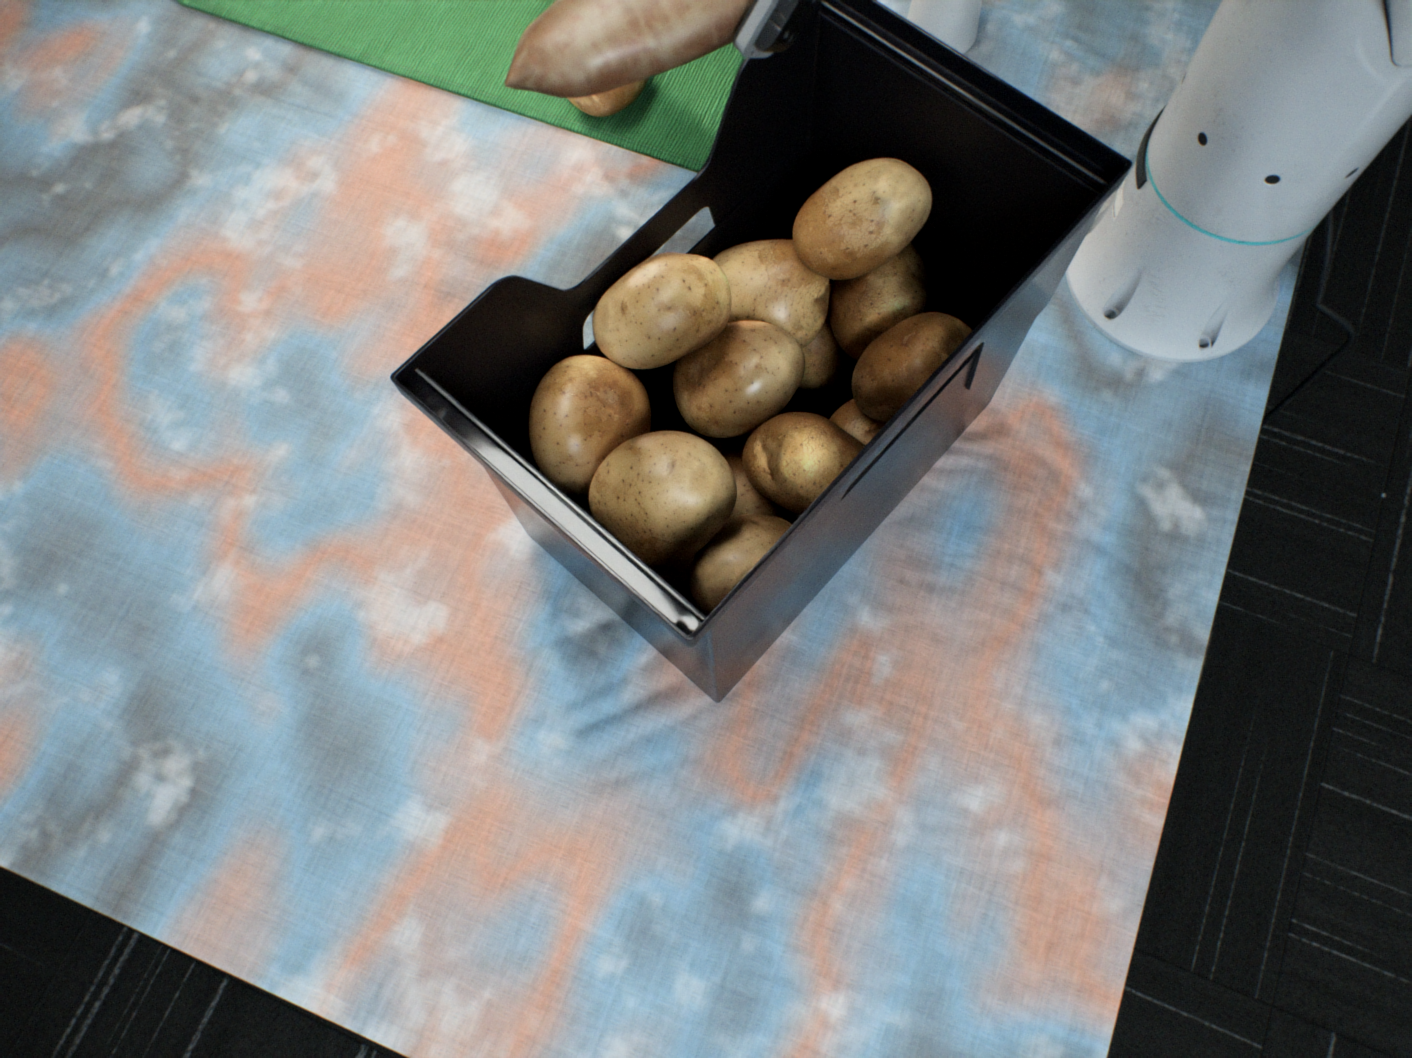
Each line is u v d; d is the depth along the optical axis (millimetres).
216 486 747
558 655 696
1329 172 585
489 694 689
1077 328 768
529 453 646
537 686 690
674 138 835
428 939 638
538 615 706
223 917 646
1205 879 1353
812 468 578
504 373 566
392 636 705
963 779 660
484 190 829
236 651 705
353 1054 1315
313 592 717
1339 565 1491
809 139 665
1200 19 864
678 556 566
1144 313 736
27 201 840
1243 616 1471
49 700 697
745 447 614
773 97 598
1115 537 712
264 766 677
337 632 707
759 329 604
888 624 696
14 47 896
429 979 630
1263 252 657
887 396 609
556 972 629
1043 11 872
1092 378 754
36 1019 1342
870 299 636
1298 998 1302
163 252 818
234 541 732
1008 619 695
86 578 726
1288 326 1626
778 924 634
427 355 500
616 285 579
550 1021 620
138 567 728
